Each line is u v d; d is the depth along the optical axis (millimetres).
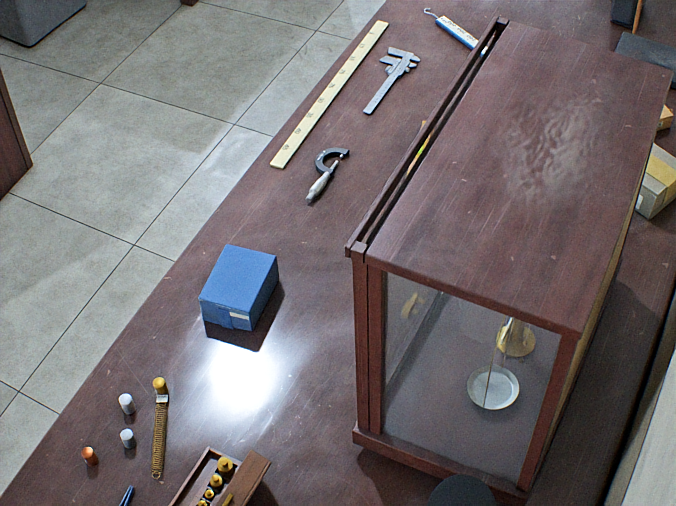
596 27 1949
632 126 1069
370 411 1202
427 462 1214
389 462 1278
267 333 1435
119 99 3205
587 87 1119
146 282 2644
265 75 3254
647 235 1540
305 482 1261
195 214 2815
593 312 1113
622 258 1436
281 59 3313
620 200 988
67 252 2731
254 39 3404
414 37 1930
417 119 1753
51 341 2511
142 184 2912
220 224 1591
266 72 3266
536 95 1109
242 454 1294
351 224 1580
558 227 964
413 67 1861
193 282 1508
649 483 701
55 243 2758
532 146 1048
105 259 2707
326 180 1635
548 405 999
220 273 1441
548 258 937
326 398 1353
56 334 2527
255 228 1582
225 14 3527
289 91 3188
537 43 1181
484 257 941
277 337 1429
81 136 3083
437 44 1912
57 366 2454
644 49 1860
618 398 1327
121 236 2767
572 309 892
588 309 891
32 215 2842
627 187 1001
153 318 1461
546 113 1086
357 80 1838
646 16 1981
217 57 3340
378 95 1795
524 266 931
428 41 1920
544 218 974
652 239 1533
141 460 1290
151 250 2725
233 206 1618
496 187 1006
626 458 1128
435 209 987
